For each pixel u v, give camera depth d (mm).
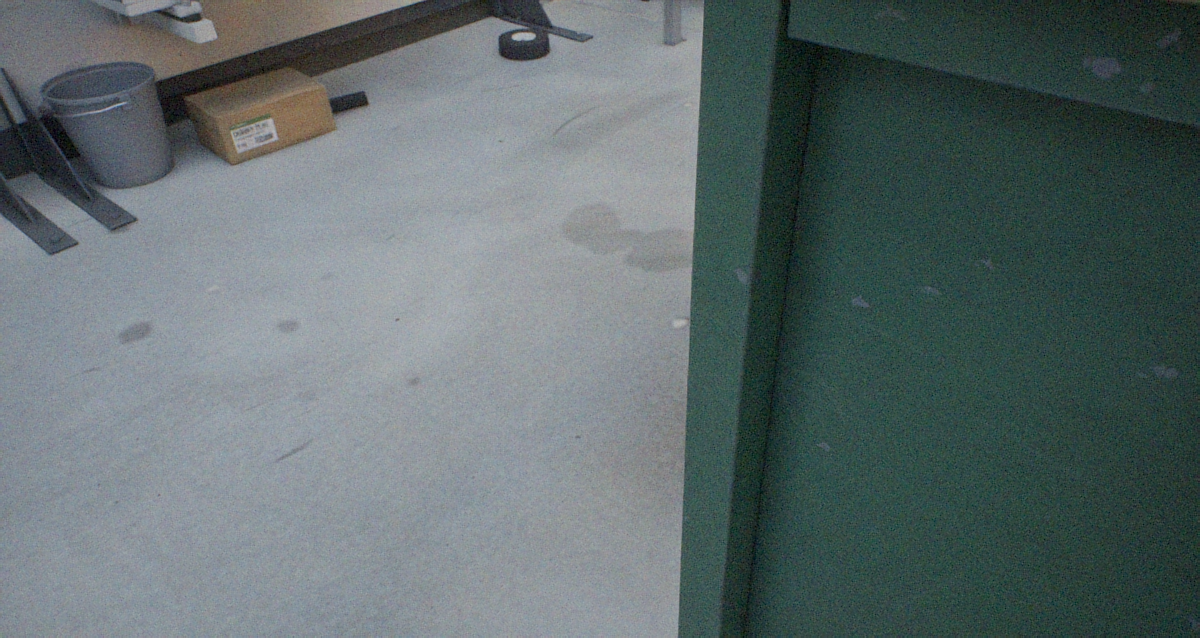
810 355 469
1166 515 373
